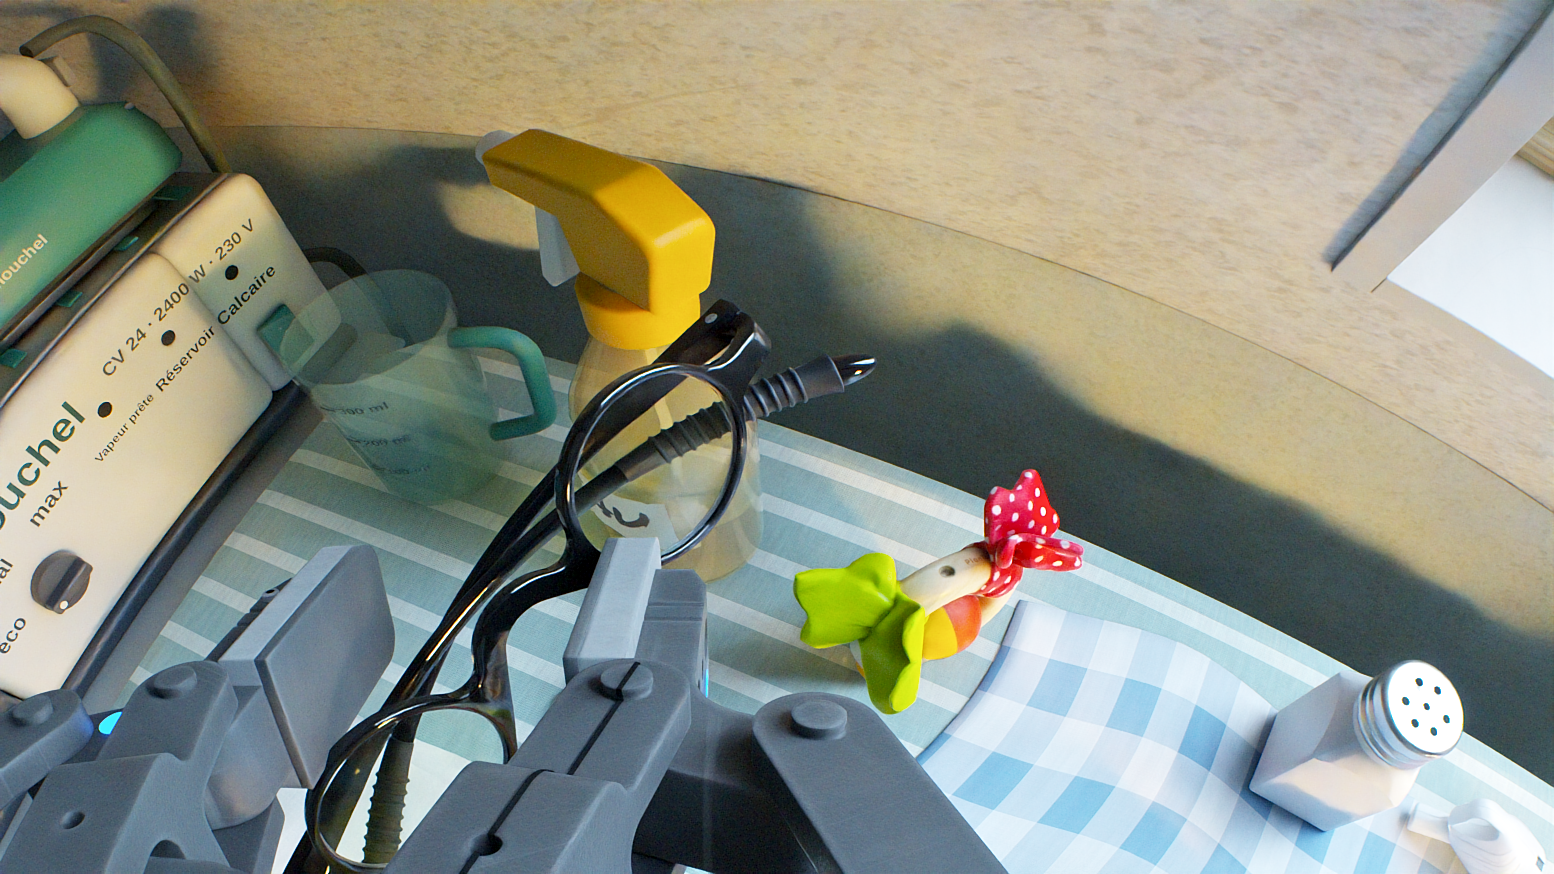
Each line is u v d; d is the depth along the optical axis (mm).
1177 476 480
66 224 306
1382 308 256
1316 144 184
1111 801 352
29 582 372
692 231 207
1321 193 209
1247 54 160
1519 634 402
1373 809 293
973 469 584
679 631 111
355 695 130
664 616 114
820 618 323
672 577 123
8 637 374
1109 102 221
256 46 351
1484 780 330
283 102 442
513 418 400
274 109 458
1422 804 320
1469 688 476
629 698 91
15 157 284
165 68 326
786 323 527
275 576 428
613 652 100
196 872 75
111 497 394
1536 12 73
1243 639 365
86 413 352
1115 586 379
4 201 278
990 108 259
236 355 417
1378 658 516
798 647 387
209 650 421
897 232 408
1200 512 498
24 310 320
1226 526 495
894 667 319
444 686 400
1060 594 381
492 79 362
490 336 331
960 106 266
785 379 135
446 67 355
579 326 628
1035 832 352
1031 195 318
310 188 562
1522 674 427
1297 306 296
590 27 285
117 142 299
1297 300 291
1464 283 218
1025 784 358
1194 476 471
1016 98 245
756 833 90
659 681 93
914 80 259
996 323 441
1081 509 563
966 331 459
